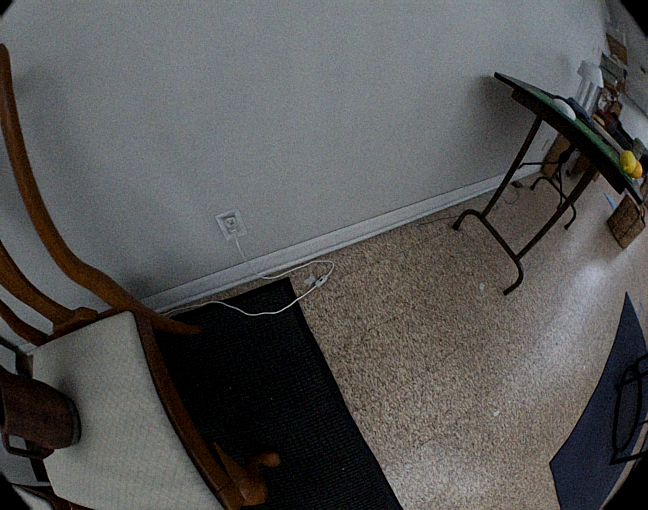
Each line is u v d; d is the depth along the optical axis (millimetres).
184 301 821
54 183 298
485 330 750
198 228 621
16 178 124
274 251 853
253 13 276
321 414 614
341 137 588
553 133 1107
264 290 867
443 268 921
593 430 303
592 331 639
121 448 190
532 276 876
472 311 802
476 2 313
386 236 1019
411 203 994
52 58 128
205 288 830
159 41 244
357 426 592
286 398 644
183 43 270
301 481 476
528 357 655
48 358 246
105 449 177
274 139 518
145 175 430
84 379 243
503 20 360
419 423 581
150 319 432
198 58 306
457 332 758
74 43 142
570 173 1563
